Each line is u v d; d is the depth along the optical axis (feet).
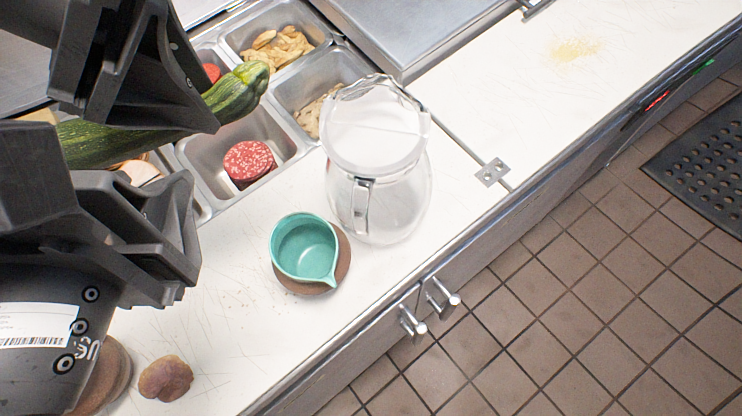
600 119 2.098
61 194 0.452
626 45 2.261
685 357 4.421
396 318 2.741
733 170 5.181
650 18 2.321
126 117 0.930
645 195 5.147
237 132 2.430
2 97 2.311
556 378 4.382
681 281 4.722
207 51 2.548
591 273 4.798
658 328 4.535
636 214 5.055
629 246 4.904
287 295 1.810
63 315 0.612
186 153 2.268
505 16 2.439
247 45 2.697
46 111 2.192
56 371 0.594
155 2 0.709
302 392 2.383
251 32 2.660
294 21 2.752
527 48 2.289
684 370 4.375
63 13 0.736
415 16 2.261
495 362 4.469
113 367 1.536
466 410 4.302
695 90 4.811
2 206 0.397
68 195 0.461
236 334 1.755
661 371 4.374
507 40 2.318
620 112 2.223
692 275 4.743
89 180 0.593
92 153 1.006
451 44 2.275
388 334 3.126
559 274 4.810
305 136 2.244
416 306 3.067
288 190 2.013
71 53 0.756
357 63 2.426
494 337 4.582
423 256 1.850
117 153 1.027
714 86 5.707
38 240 0.593
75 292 0.631
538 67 2.234
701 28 2.268
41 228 0.575
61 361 0.599
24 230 0.568
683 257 4.826
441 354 4.526
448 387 4.394
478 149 2.054
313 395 2.847
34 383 0.576
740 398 4.291
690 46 2.230
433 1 2.298
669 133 5.471
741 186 5.096
